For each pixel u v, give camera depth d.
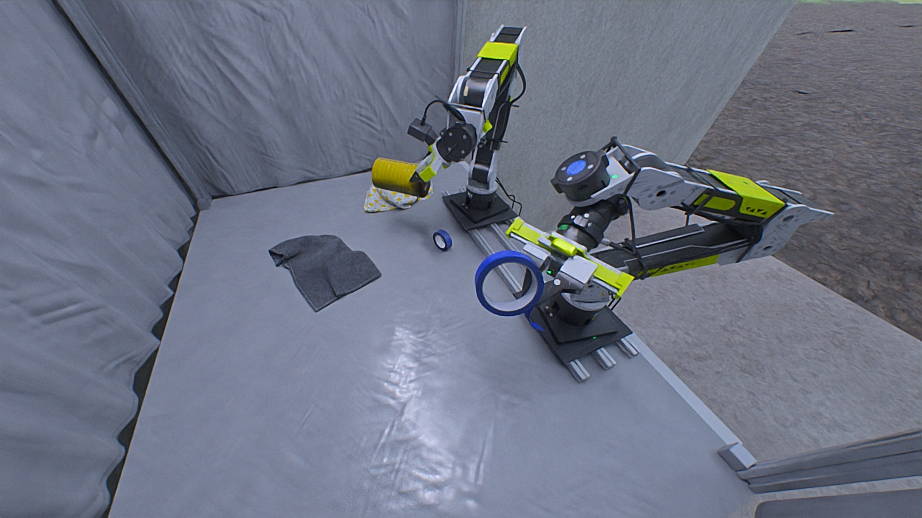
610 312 0.645
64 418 0.416
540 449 0.481
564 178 0.395
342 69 0.888
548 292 0.412
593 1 1.175
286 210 0.944
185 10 0.688
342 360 0.585
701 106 1.920
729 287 1.834
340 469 0.458
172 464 0.460
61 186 0.509
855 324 1.651
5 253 0.386
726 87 1.890
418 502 0.431
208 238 0.842
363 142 1.073
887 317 1.928
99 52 0.653
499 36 0.646
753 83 6.090
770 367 1.463
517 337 0.627
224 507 0.424
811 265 2.138
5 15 0.490
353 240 0.844
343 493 0.437
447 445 0.483
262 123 0.891
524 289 0.430
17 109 0.456
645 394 0.546
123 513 0.418
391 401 0.531
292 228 0.879
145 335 0.574
